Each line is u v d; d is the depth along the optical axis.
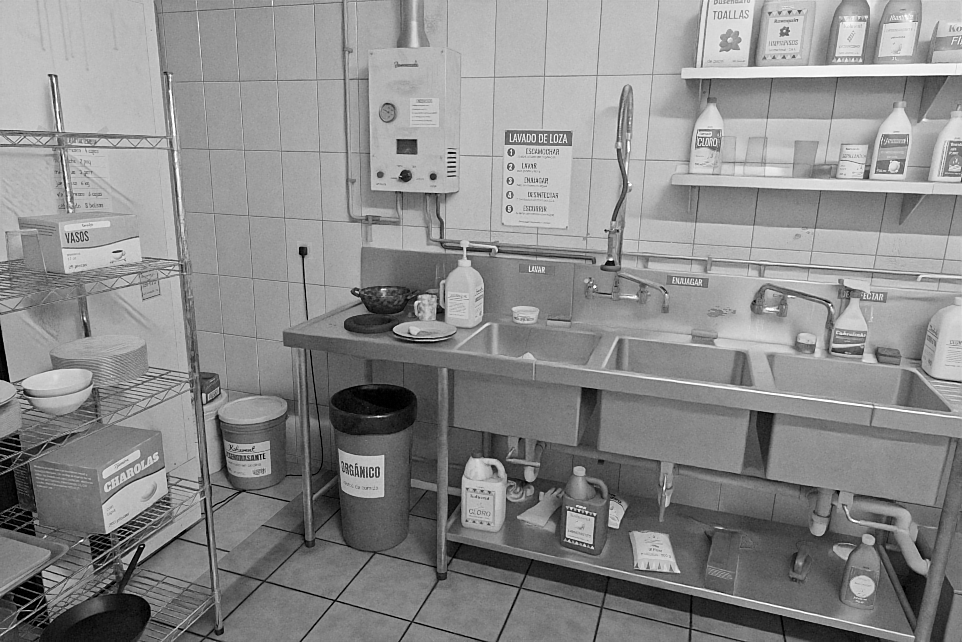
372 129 2.522
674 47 2.257
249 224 3.015
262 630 2.119
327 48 2.686
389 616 2.196
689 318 2.419
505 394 2.154
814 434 1.858
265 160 2.906
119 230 1.709
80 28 1.952
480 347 2.464
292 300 3.030
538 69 2.425
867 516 2.399
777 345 2.320
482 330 2.470
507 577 2.412
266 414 2.944
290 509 2.833
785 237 2.278
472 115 2.548
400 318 2.574
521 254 2.590
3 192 1.785
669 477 2.040
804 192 2.226
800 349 2.238
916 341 2.189
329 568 2.440
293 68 2.758
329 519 2.763
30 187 1.856
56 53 1.889
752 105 2.218
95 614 1.945
